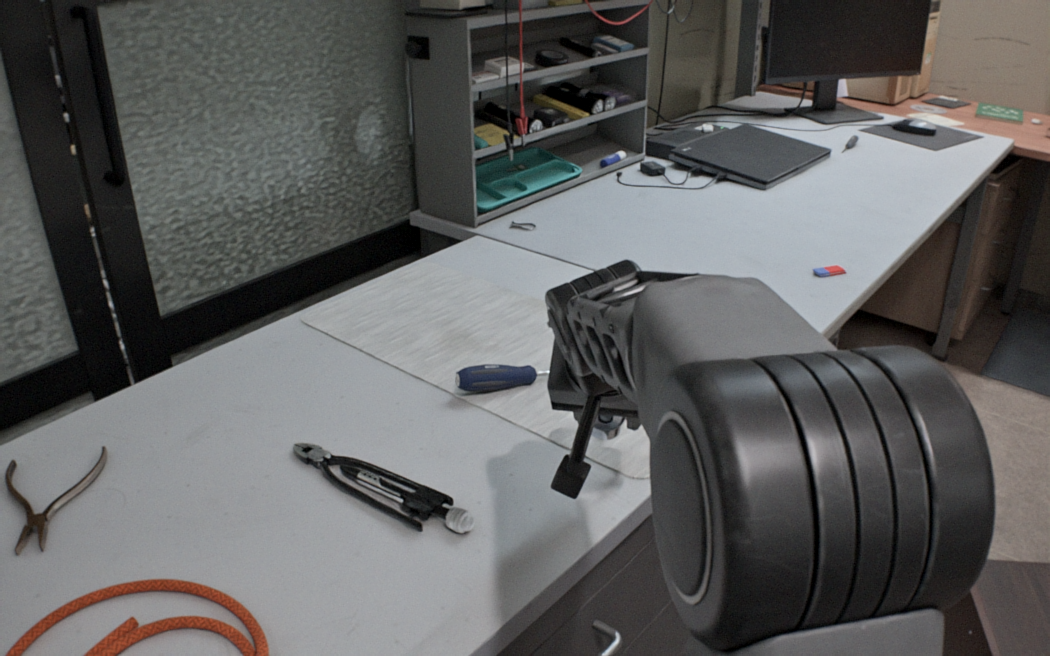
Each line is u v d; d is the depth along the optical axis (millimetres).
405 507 786
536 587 705
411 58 1412
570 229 1468
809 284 1256
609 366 496
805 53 2103
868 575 229
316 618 672
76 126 1066
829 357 265
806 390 243
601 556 772
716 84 2555
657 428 293
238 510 795
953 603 247
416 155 1575
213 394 987
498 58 1428
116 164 1083
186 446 890
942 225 2341
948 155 1943
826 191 1666
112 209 1147
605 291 539
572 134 1835
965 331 2462
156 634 649
